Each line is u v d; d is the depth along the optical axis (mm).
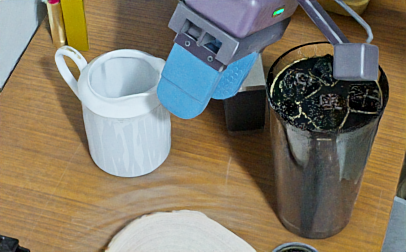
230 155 897
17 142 910
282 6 750
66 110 933
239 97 869
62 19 957
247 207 861
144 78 883
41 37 992
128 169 873
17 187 879
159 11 1012
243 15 709
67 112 931
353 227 846
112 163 870
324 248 834
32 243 842
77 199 870
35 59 974
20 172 889
